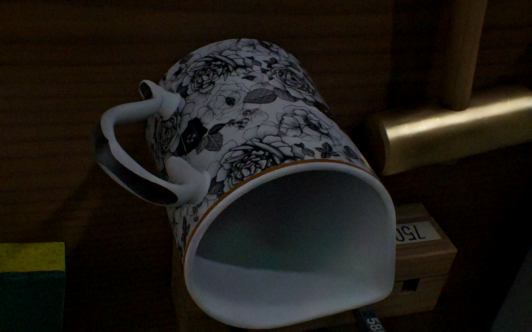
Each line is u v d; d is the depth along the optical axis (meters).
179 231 0.206
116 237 0.299
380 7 0.265
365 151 0.302
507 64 0.304
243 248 0.261
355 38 0.270
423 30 0.278
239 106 0.216
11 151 0.255
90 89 0.249
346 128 0.299
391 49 0.279
